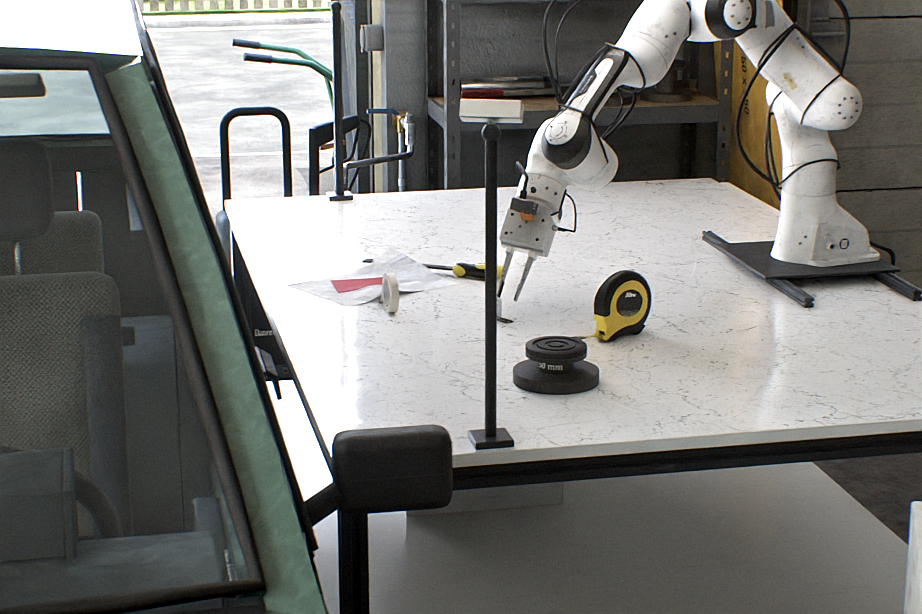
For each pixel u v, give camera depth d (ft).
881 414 9.313
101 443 8.951
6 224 9.050
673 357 10.295
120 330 9.102
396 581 11.053
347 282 11.943
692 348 10.467
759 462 9.154
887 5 17.080
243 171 27.639
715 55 16.975
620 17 16.787
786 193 12.082
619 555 11.431
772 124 15.749
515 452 8.816
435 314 11.190
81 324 9.111
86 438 9.071
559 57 16.764
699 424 9.168
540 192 11.113
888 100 17.338
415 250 12.828
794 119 12.000
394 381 9.874
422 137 16.708
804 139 12.034
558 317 11.117
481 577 11.107
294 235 13.293
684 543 11.616
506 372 10.028
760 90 15.912
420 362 10.214
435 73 16.529
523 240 11.079
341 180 14.502
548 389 9.635
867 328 10.863
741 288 11.782
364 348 10.484
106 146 12.746
